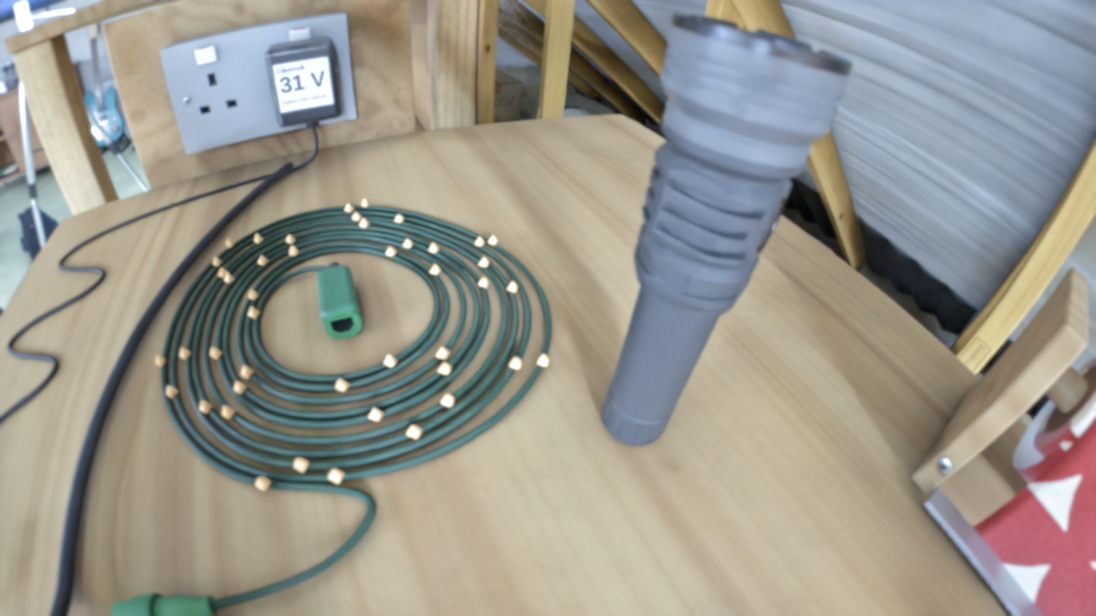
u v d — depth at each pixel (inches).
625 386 5.68
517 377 7.16
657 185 3.89
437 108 16.27
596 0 42.18
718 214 3.53
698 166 3.50
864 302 9.73
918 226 38.36
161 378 5.92
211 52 9.02
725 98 2.90
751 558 5.00
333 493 5.22
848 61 2.79
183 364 6.37
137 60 8.67
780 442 6.49
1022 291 12.51
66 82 8.32
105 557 3.56
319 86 10.09
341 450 5.62
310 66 9.63
